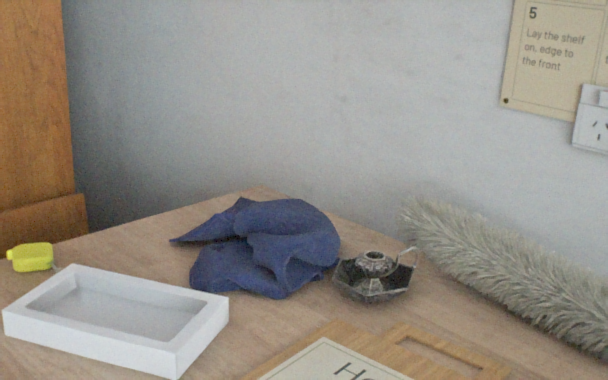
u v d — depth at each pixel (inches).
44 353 28.32
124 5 57.96
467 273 34.72
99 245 37.69
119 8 58.59
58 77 49.02
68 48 66.31
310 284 34.60
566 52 32.53
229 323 30.98
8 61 46.28
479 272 33.29
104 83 63.06
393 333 30.40
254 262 34.21
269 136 48.82
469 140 37.47
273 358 28.30
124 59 59.81
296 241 33.27
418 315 32.27
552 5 32.50
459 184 38.55
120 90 61.39
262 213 36.56
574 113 32.91
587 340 30.19
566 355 29.71
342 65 42.62
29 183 49.77
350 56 42.01
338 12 41.91
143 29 56.79
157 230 39.78
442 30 37.14
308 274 34.23
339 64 42.77
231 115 51.27
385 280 35.17
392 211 42.40
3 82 46.45
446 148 38.63
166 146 58.23
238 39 48.84
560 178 34.30
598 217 33.39
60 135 50.37
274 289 32.96
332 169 45.20
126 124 61.96
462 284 35.25
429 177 39.88
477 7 35.40
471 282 33.07
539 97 33.96
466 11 35.89
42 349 28.58
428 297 33.87
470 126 37.24
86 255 36.54
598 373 28.59
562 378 28.17
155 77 57.11
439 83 38.01
